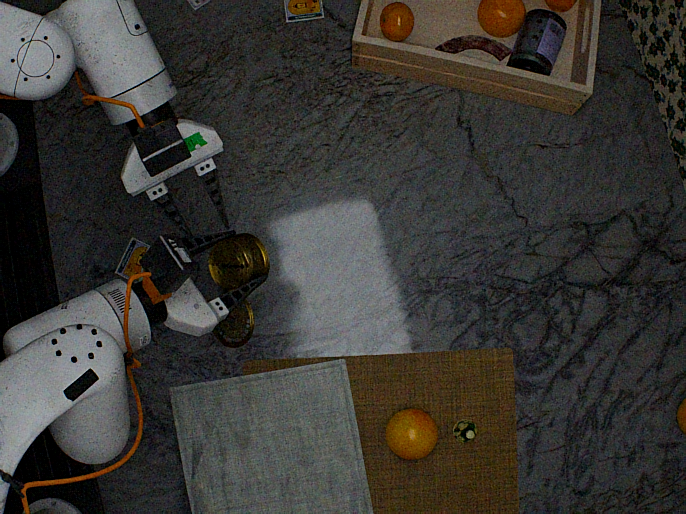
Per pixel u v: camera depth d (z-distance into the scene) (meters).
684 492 0.969
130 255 1.031
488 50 1.059
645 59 1.054
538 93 1.008
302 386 0.999
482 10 1.012
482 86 1.028
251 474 0.981
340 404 0.994
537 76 0.958
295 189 1.043
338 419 0.991
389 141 1.052
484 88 1.034
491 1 0.997
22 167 1.006
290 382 1.000
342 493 0.976
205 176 1.048
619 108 1.057
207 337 1.013
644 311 1.011
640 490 0.971
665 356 1.000
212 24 1.085
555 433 0.987
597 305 1.013
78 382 0.478
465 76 1.013
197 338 1.013
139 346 0.632
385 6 1.033
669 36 0.958
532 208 1.035
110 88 0.593
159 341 1.013
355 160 1.048
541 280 1.019
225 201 1.042
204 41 1.080
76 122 1.064
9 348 0.553
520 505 0.972
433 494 0.975
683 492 0.969
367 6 0.976
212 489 0.980
